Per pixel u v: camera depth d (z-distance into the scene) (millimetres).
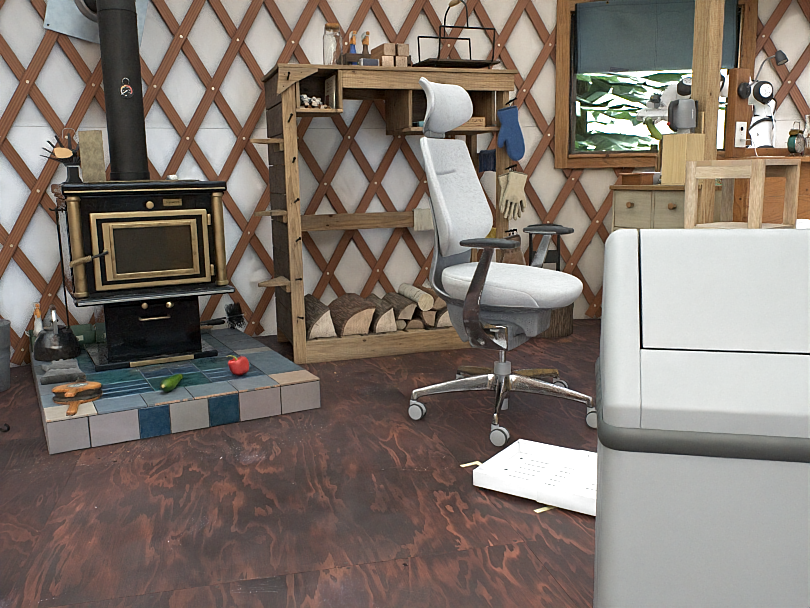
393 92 3958
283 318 3982
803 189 3628
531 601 1653
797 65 4293
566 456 2400
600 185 4621
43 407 2708
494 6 4435
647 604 930
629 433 894
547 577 1749
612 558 933
